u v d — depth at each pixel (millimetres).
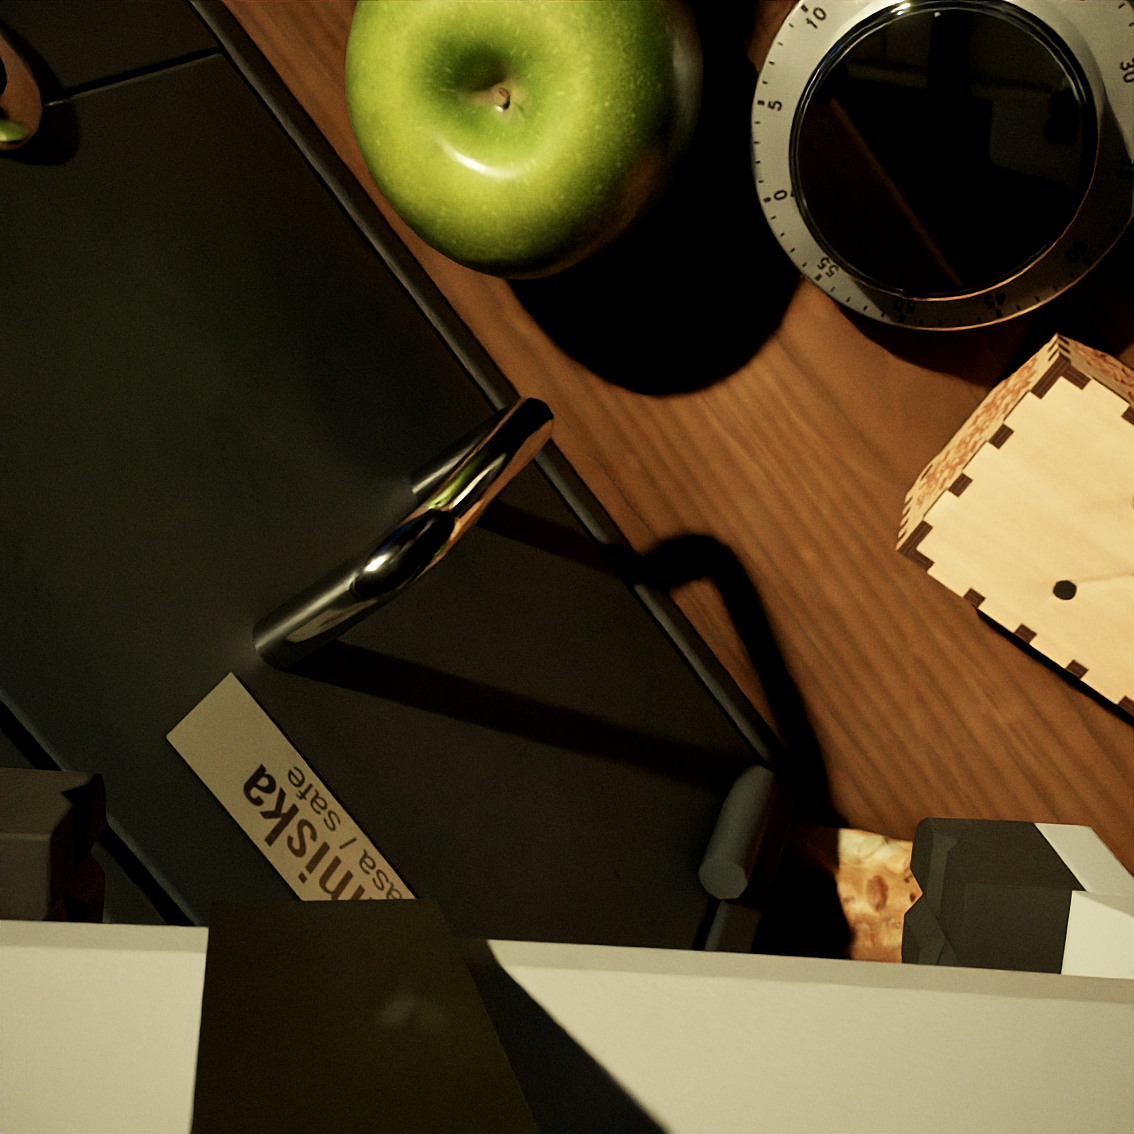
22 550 260
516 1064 87
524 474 399
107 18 356
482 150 328
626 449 415
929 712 420
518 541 381
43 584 260
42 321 291
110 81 346
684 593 426
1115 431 340
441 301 408
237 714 278
